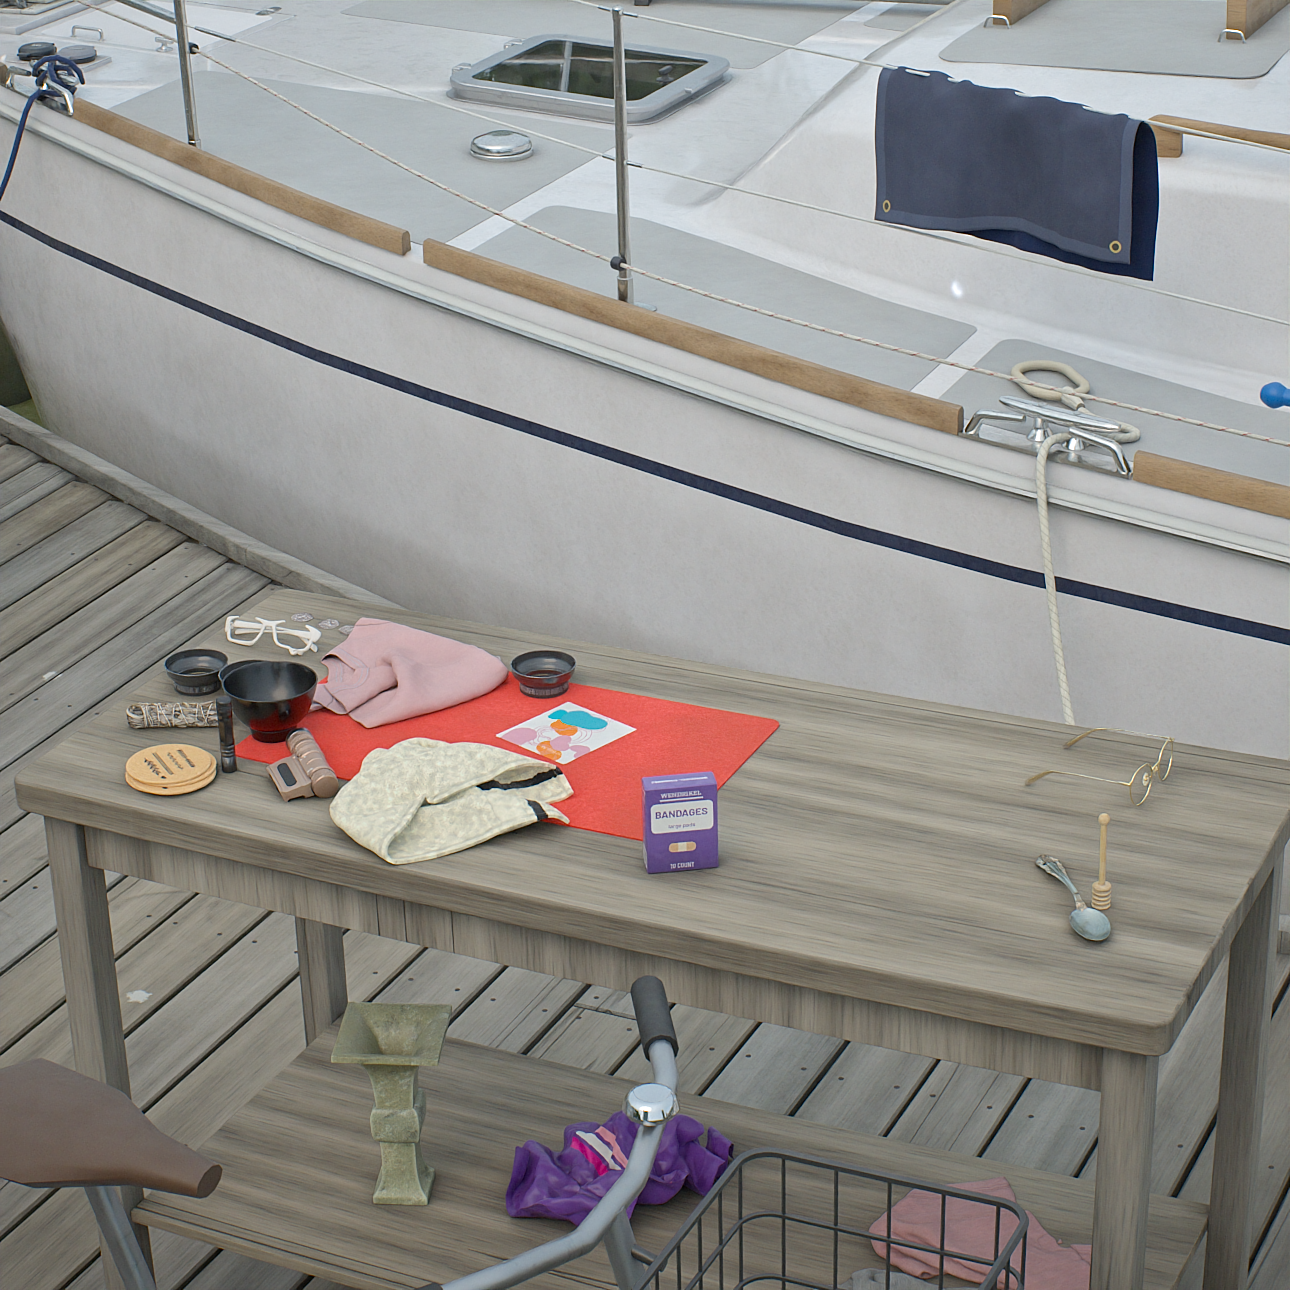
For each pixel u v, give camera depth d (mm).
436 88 7393
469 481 6240
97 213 7108
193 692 3707
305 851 3336
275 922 4885
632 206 6535
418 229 6349
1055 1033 2995
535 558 6175
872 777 3472
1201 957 3063
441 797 3358
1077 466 5174
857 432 5434
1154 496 5105
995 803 3402
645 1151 2539
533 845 3334
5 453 6946
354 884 3320
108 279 7144
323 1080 3999
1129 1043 2962
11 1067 2812
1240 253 5553
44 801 3485
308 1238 3651
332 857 3322
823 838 3335
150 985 4694
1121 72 6089
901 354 5679
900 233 6009
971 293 5892
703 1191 3734
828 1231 3650
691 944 3150
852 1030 3148
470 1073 4013
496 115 7175
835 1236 2609
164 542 6424
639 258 6197
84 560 6336
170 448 7166
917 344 5732
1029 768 3482
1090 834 3325
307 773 3454
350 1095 3963
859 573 5535
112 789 3473
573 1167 3762
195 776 3472
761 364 5564
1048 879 3232
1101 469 5148
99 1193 2729
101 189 7064
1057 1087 4369
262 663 3631
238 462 6909
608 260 5830
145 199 6907
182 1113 4347
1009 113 5164
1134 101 5932
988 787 3440
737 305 5619
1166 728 5231
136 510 6598
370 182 6653
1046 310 5782
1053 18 6536
